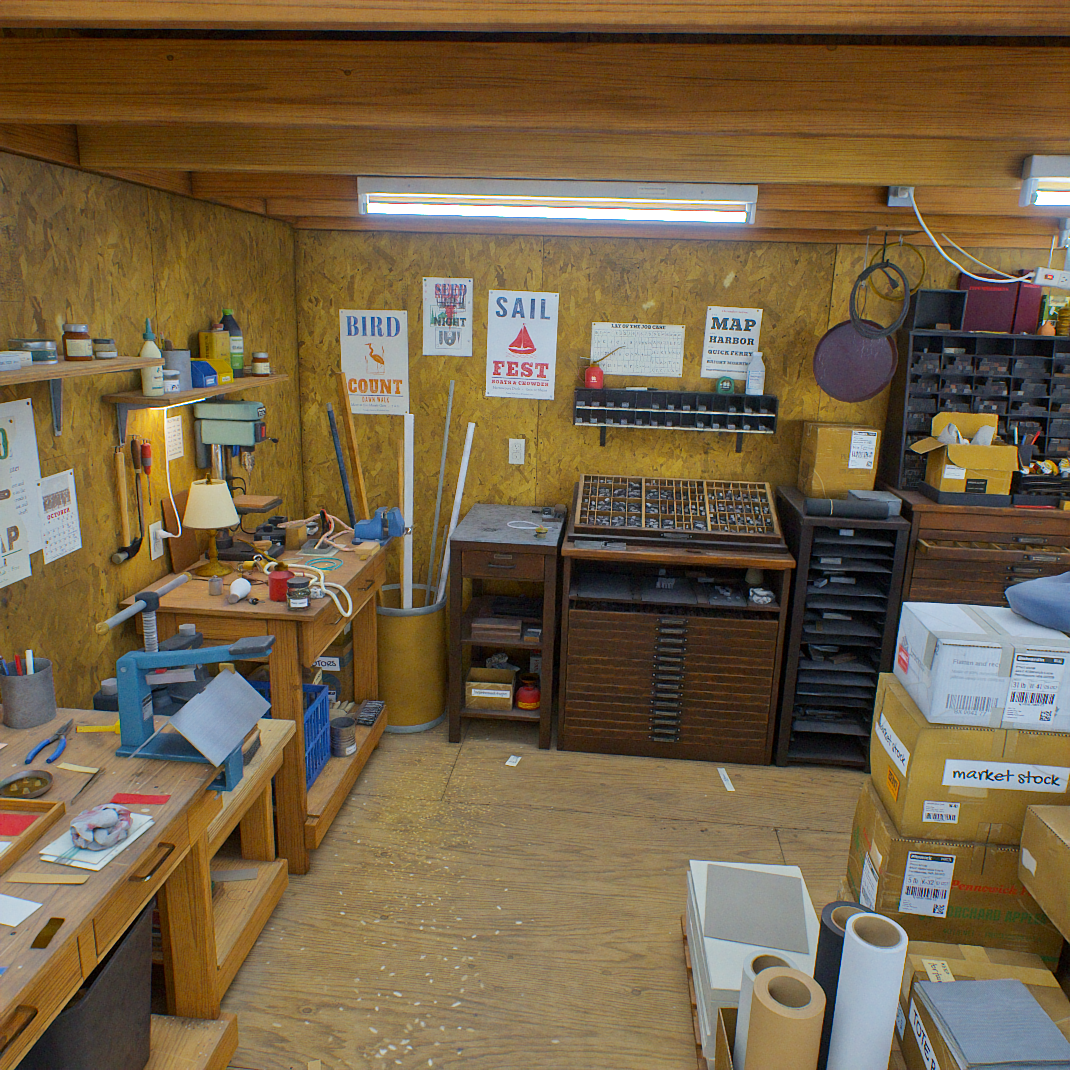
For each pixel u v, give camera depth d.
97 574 2.504
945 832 1.904
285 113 1.606
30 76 1.631
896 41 3.447
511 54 1.548
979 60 1.485
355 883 2.796
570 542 3.527
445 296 3.844
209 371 2.836
